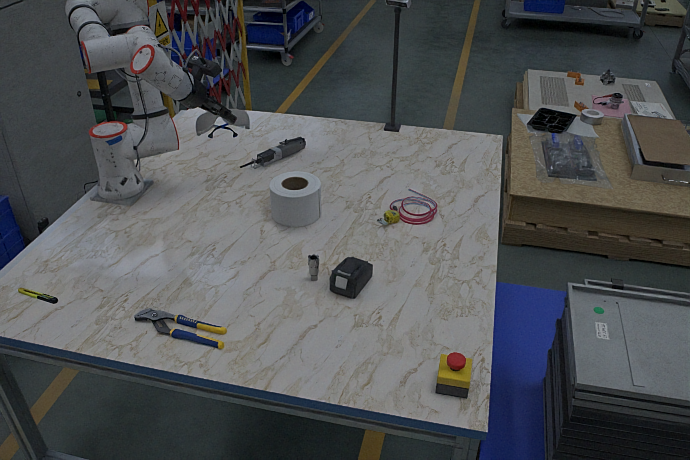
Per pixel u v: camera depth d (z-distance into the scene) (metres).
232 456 2.044
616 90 4.148
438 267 1.646
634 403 1.521
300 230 1.795
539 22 6.491
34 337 1.421
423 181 2.035
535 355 2.224
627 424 1.562
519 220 3.001
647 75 5.141
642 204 2.817
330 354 1.379
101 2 1.723
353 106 4.543
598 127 3.531
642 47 5.801
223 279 1.605
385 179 2.047
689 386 1.540
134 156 1.893
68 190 2.932
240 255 1.693
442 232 1.785
